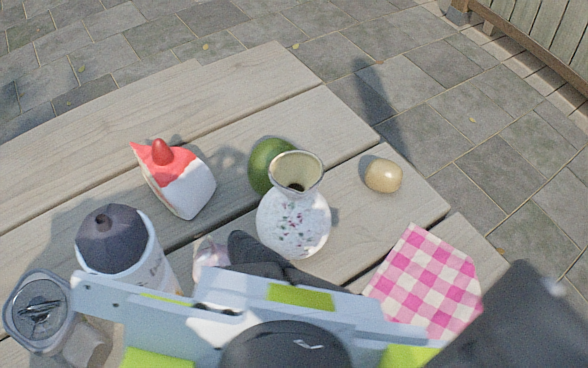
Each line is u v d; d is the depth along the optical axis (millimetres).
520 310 65
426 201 586
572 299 1287
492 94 1894
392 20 2213
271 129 652
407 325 200
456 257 531
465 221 568
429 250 539
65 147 617
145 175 572
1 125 1658
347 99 1809
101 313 192
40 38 2056
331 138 647
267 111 675
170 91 696
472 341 76
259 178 532
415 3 2349
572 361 52
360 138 650
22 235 521
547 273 1350
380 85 1875
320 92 707
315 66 1934
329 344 166
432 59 2020
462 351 75
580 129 1808
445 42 2121
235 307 182
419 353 176
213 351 177
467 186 1563
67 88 1804
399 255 533
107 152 614
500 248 1402
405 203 583
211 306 181
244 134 644
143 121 654
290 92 705
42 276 365
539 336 58
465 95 1876
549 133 1767
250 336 167
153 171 511
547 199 1542
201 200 554
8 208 545
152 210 558
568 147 1723
